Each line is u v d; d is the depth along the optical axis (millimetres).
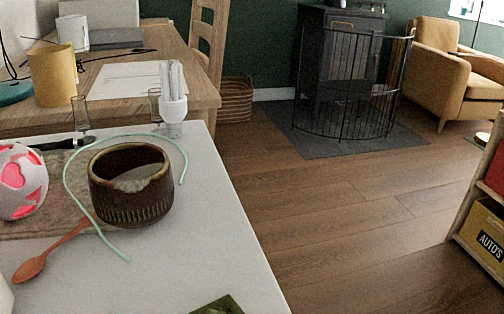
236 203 378
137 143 363
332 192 1675
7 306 212
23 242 299
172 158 459
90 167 313
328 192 1673
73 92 606
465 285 1137
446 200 1638
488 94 2217
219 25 906
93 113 586
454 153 2123
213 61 953
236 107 2313
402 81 2116
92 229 320
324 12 2022
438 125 2548
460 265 1232
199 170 436
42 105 580
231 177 1757
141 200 307
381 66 2969
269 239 1363
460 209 1283
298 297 1111
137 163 378
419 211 1552
